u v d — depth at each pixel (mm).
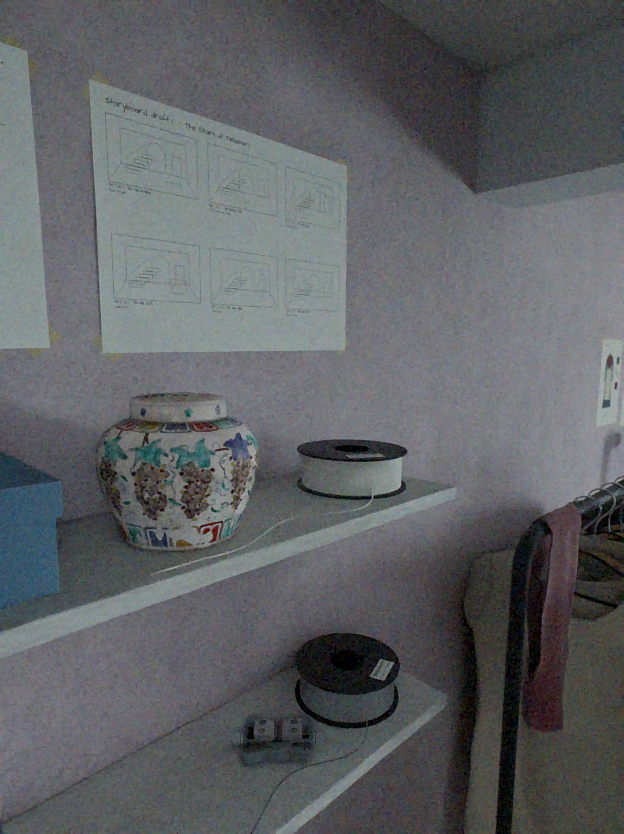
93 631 656
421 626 1179
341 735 744
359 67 878
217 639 790
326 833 1016
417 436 1097
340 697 762
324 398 897
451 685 1301
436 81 1024
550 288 1470
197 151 688
